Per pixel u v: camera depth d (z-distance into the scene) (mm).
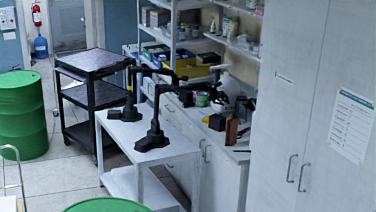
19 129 4685
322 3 1893
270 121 2413
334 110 1914
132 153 3138
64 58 4639
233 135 2855
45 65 8009
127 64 4296
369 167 1767
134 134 3402
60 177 4447
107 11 5493
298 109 2158
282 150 2341
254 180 2674
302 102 2121
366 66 1708
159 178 4214
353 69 1775
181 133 3324
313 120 2060
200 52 4427
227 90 3225
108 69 4186
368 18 1666
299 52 2089
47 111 6044
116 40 5659
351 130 1833
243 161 2711
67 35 8556
